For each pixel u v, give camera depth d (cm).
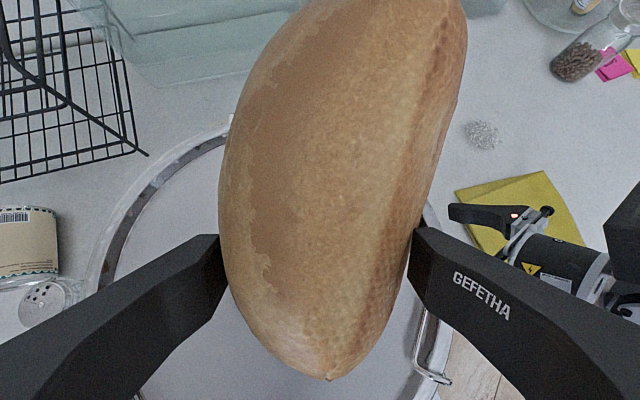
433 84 7.2
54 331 5.2
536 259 21.4
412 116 7.0
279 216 7.0
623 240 14.5
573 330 5.1
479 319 7.1
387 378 13.2
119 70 49.6
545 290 6.2
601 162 47.2
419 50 6.4
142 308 6.3
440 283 8.1
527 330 5.8
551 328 5.3
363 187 6.8
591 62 48.0
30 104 46.7
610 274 21.2
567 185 45.5
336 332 7.7
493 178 45.4
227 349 13.3
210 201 15.7
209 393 12.7
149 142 45.2
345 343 8.0
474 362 102.2
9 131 44.9
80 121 43.3
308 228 6.9
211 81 49.5
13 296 37.2
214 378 12.9
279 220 7.0
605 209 44.4
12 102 43.3
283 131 6.6
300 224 6.9
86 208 41.4
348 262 7.2
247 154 7.0
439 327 13.3
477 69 52.7
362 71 6.2
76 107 30.8
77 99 47.3
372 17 6.1
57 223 40.5
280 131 6.6
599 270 18.4
